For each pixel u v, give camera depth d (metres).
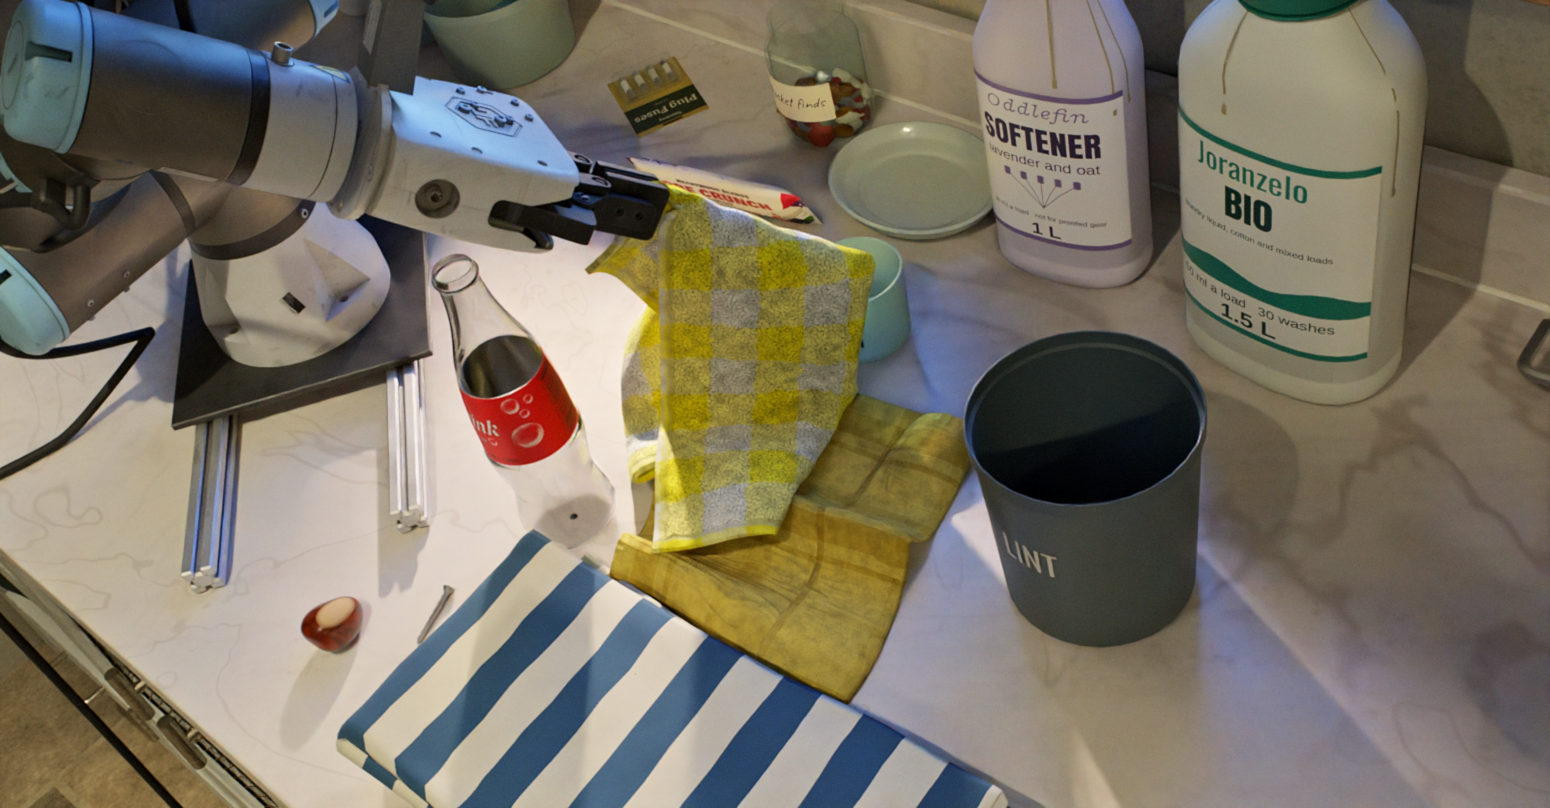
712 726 0.804
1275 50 0.769
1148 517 0.758
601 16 1.373
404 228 1.181
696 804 0.777
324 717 0.922
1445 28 0.878
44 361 1.212
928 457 0.933
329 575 0.997
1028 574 0.811
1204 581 0.850
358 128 0.779
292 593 0.994
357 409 1.097
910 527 0.911
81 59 0.685
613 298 1.117
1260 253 0.855
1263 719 0.789
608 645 0.855
